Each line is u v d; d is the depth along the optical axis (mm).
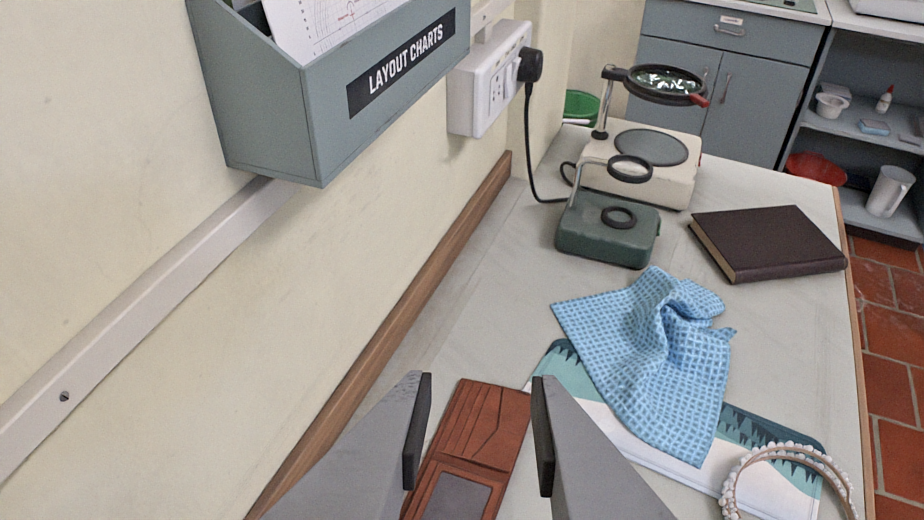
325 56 303
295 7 304
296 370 529
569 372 673
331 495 82
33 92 234
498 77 678
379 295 654
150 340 348
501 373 681
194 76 319
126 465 355
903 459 1389
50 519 305
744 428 602
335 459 92
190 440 411
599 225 806
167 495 402
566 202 924
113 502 351
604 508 78
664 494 556
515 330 729
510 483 577
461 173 792
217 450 446
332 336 576
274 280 456
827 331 700
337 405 599
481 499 554
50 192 257
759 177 967
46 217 259
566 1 889
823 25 1662
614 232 794
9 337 257
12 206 241
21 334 262
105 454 335
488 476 574
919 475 1351
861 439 582
